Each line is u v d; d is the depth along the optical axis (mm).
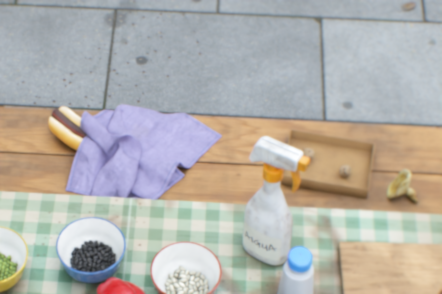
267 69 3529
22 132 2730
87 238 2144
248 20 3663
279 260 2108
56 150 2694
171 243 2158
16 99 3472
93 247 2133
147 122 2734
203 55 3571
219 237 2164
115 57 3573
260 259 2122
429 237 2154
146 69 3539
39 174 2650
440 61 3535
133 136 2645
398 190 2551
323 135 2671
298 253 1991
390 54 3558
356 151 2670
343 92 3464
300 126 2725
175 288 2079
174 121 2733
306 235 2163
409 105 3426
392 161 2653
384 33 3615
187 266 2106
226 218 2191
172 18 3676
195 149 2685
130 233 2174
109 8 3713
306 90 3472
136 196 2600
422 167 2641
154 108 3439
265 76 3511
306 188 2608
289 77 3507
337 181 2616
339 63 3539
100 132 2626
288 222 2062
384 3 3700
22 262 2107
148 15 3686
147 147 2692
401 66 3526
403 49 3570
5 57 3582
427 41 3590
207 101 3452
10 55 3587
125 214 2202
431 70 3513
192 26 3651
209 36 3622
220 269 2051
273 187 2022
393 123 3386
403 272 2086
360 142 2658
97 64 3556
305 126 2724
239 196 2599
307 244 2150
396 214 2189
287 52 3572
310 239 2157
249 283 2099
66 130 2670
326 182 2584
